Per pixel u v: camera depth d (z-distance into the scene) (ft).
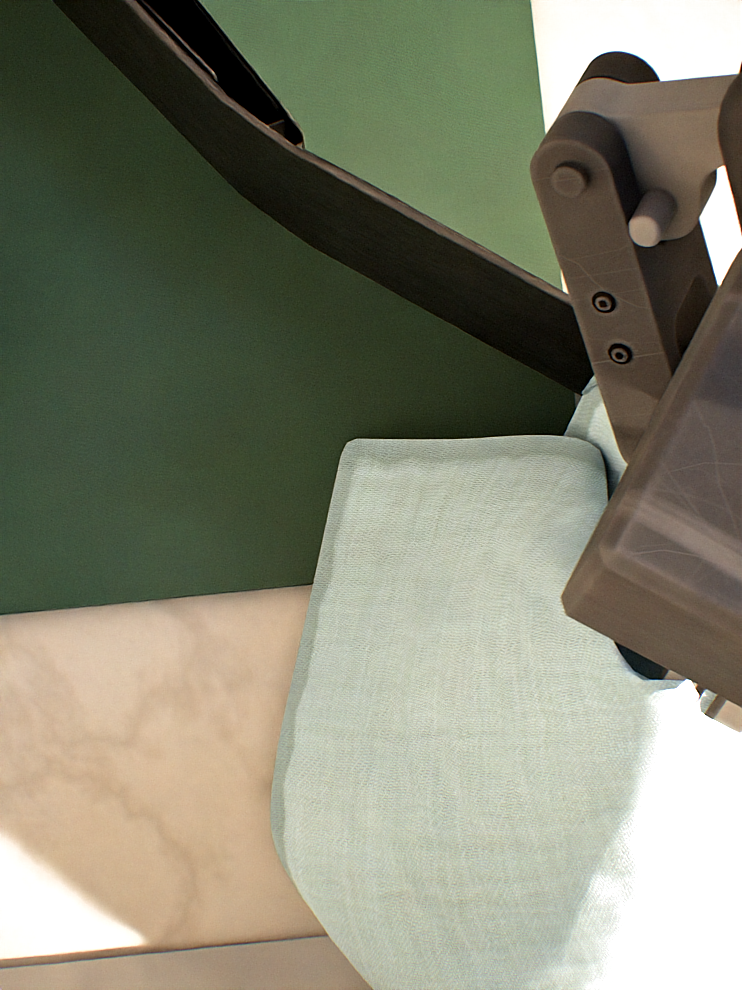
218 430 1.672
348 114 1.702
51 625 1.668
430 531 1.570
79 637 1.667
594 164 1.125
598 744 1.369
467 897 1.476
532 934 1.452
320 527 1.664
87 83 1.705
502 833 1.439
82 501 1.666
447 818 1.476
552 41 1.723
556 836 1.408
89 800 1.653
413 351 1.680
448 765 1.474
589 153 1.122
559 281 1.686
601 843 1.391
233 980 1.632
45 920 1.642
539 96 1.704
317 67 1.706
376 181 1.696
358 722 1.567
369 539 1.622
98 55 1.707
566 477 1.468
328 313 1.683
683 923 1.439
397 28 1.710
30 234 1.690
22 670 1.664
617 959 1.435
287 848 1.607
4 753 1.657
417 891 1.506
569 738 1.383
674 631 0.829
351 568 1.626
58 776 1.655
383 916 1.535
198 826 1.651
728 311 0.813
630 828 1.376
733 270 0.862
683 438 0.801
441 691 1.490
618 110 1.139
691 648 0.839
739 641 0.798
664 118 1.125
